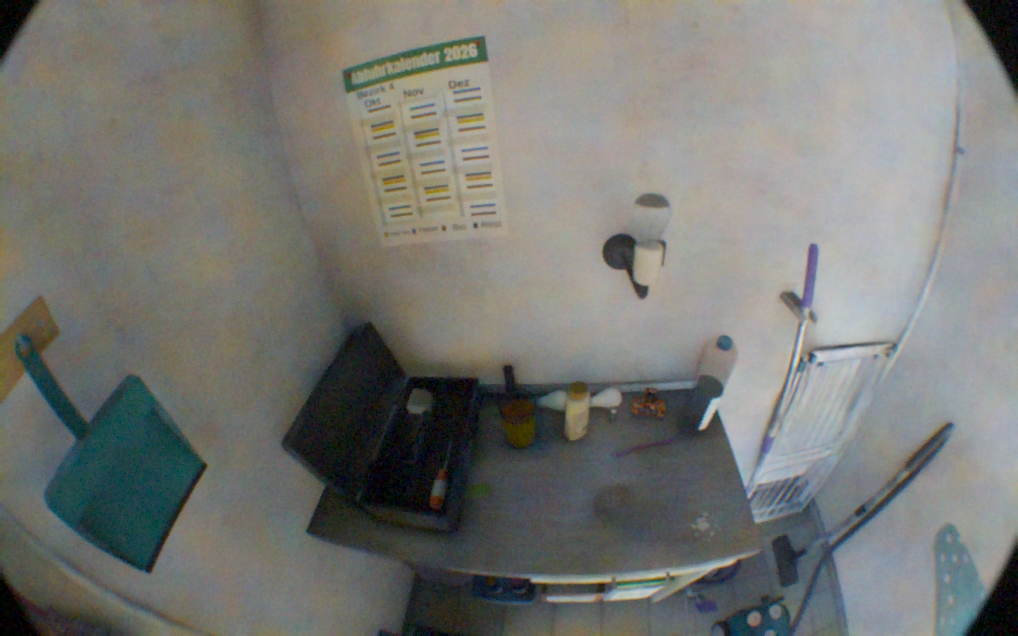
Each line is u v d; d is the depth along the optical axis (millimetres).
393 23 464
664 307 768
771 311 727
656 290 745
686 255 683
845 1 223
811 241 597
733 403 938
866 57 286
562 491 703
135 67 203
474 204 679
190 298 420
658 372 890
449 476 700
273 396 620
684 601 954
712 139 528
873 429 779
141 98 242
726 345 606
